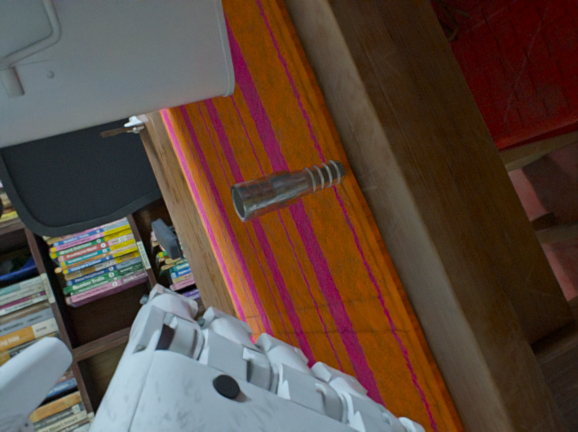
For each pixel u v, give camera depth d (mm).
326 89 238
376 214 233
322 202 274
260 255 420
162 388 88
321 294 321
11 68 269
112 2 285
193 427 83
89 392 1639
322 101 242
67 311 1818
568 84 466
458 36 565
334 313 311
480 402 207
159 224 1459
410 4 283
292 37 245
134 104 313
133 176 1605
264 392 102
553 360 242
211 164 472
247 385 101
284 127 288
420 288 220
